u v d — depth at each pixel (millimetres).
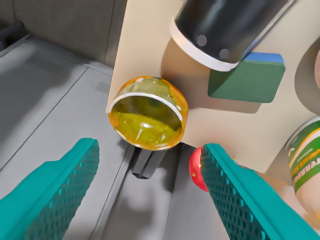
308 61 302
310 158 327
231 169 108
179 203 1298
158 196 1516
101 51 1415
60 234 89
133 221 1362
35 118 1044
